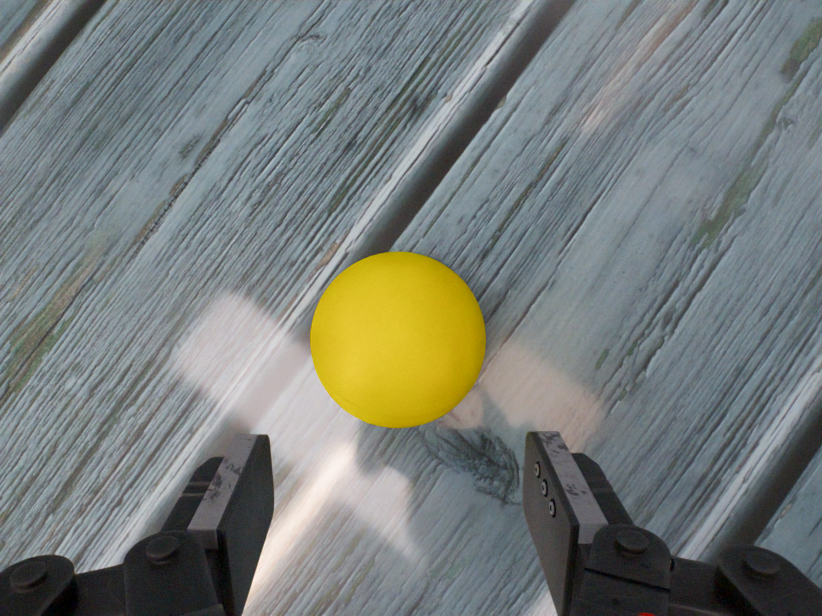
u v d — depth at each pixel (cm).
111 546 25.8
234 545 10.8
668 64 26.5
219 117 27.8
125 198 27.6
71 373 26.9
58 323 27.2
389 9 27.8
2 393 27.0
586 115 26.5
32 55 28.9
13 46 29.1
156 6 28.7
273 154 27.3
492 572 24.5
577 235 25.9
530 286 25.8
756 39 26.3
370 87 27.4
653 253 25.6
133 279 27.1
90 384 26.7
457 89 27.1
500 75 27.0
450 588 24.6
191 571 9.1
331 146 27.2
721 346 24.9
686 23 26.6
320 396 25.9
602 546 9.6
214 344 26.5
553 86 26.8
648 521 24.3
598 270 25.7
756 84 26.1
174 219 27.3
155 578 8.9
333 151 27.2
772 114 25.9
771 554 9.4
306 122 27.4
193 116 27.9
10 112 28.6
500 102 26.8
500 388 25.4
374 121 27.2
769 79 26.1
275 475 25.6
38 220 27.8
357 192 26.8
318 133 27.3
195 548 9.6
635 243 25.7
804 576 8.9
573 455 13.3
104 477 26.2
